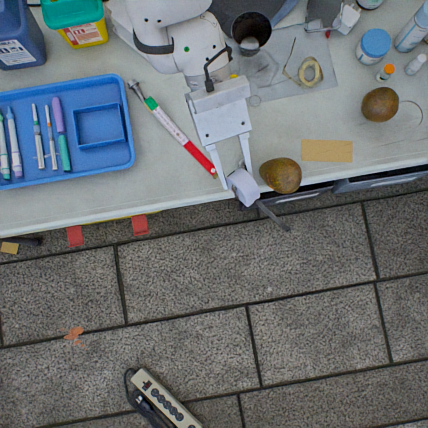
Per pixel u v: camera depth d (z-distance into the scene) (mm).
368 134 1023
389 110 950
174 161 1020
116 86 1033
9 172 1005
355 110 1029
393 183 1724
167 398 1643
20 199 1013
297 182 942
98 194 1013
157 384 1650
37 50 977
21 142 1022
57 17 901
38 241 1715
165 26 740
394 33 1048
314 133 1024
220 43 738
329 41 1047
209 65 742
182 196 1011
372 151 1019
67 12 893
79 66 1044
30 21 944
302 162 1017
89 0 879
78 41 1008
